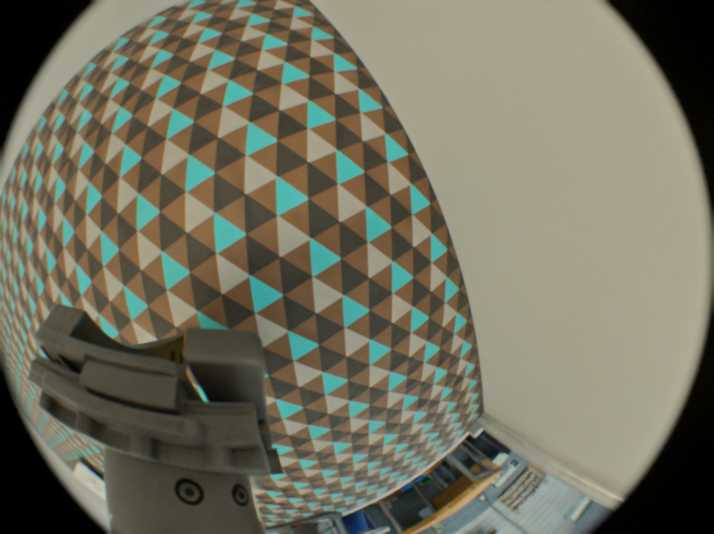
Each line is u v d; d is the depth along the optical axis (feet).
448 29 0.233
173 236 0.389
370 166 0.558
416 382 0.730
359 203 0.559
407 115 0.537
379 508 4.838
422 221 0.643
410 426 0.775
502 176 0.399
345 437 0.642
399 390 0.701
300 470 0.588
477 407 1.035
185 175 0.382
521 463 3.721
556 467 0.350
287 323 0.521
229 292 0.459
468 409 0.980
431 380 0.765
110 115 0.221
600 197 0.187
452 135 0.456
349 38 0.451
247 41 0.356
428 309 0.695
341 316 0.575
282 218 0.490
